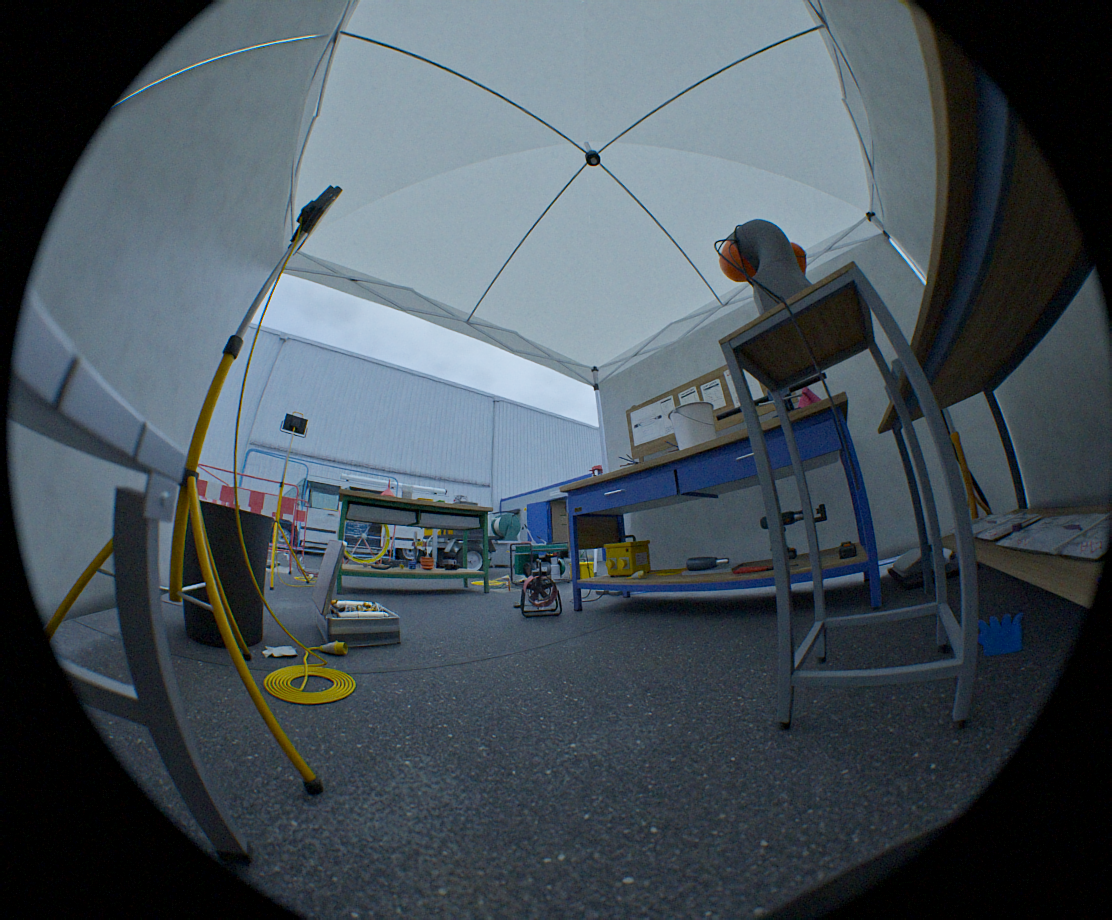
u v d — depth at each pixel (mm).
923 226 679
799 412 1051
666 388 2455
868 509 781
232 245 669
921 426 967
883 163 671
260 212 757
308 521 5444
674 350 2462
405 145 1148
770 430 1170
